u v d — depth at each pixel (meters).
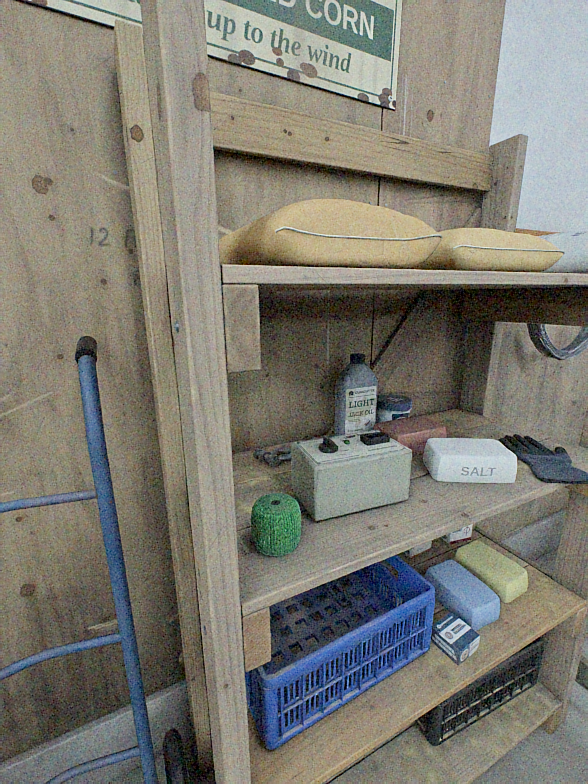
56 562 0.785
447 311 1.126
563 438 1.614
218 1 0.681
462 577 0.950
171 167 0.311
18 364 0.676
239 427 0.904
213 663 0.461
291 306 0.892
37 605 0.788
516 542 1.608
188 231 0.326
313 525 0.607
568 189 1.261
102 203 0.676
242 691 0.482
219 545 0.415
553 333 1.401
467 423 1.076
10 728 0.822
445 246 0.514
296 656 0.794
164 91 0.297
